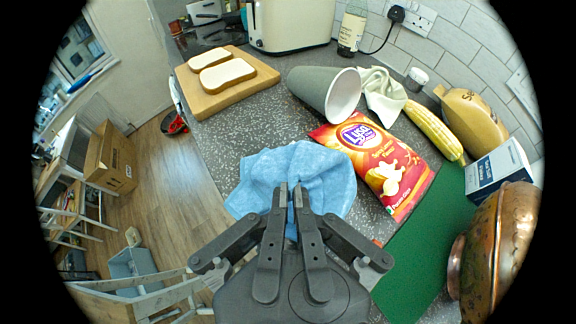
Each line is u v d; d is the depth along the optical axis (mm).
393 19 266
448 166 213
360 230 170
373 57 421
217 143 227
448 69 244
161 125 1324
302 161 151
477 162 176
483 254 64
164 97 1450
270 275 60
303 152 162
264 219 107
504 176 101
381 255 72
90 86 676
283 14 268
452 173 206
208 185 1120
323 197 182
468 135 210
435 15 179
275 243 79
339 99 250
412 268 136
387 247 154
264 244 79
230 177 201
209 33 527
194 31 589
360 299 52
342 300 53
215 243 81
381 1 266
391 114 273
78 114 659
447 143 201
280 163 176
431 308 102
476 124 183
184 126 1339
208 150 221
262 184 181
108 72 761
